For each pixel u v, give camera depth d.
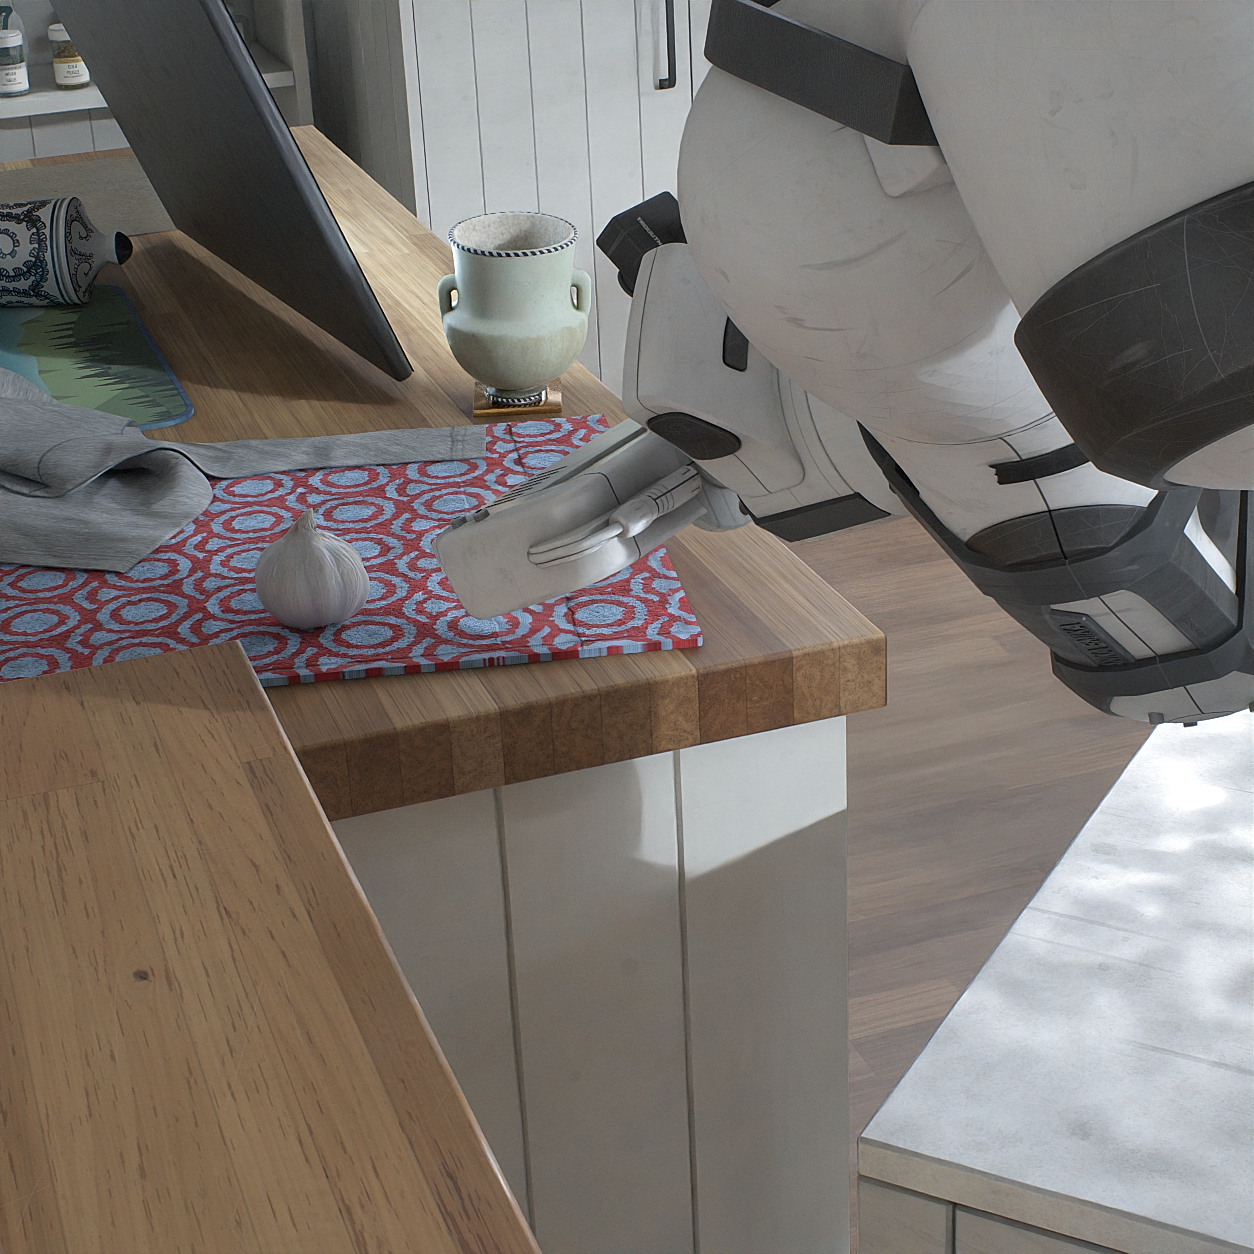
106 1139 0.562
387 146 3.359
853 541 3.505
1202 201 0.418
